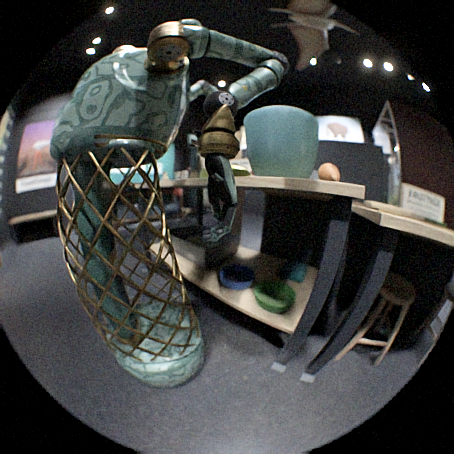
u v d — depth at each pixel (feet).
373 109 4.793
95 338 1.312
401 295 0.723
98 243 0.890
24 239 3.122
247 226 9.673
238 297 2.053
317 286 1.097
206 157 0.661
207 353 1.633
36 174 3.493
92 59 2.552
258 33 3.282
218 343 1.835
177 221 10.109
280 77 0.615
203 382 1.139
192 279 2.466
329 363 1.135
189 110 11.298
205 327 2.157
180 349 1.212
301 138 1.194
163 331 1.426
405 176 1.352
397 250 1.654
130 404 0.518
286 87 8.368
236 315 2.481
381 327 1.268
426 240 0.995
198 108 11.968
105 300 0.957
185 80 0.764
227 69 7.141
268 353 1.607
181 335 1.415
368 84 3.632
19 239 2.539
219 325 2.223
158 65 0.524
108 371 0.870
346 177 2.401
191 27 0.300
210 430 0.407
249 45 0.472
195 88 1.447
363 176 2.129
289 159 1.294
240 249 3.942
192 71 7.272
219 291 2.185
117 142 0.679
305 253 3.218
